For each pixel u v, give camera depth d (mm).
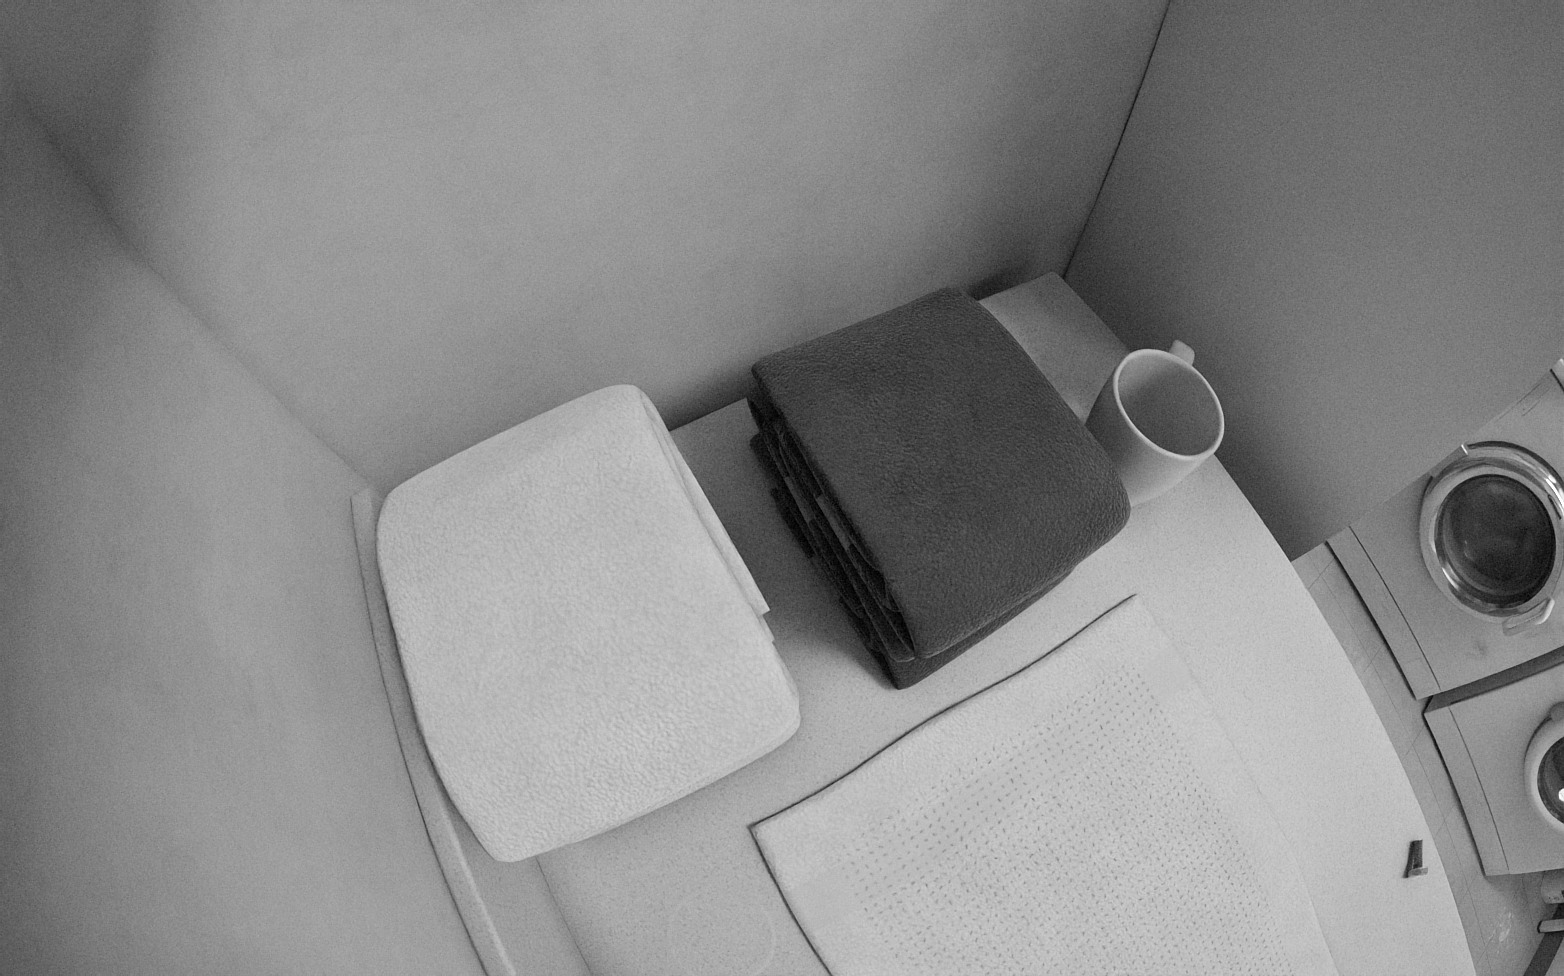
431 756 220
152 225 169
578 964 275
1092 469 309
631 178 302
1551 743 565
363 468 364
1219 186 384
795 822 325
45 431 105
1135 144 441
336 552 296
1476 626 834
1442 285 237
